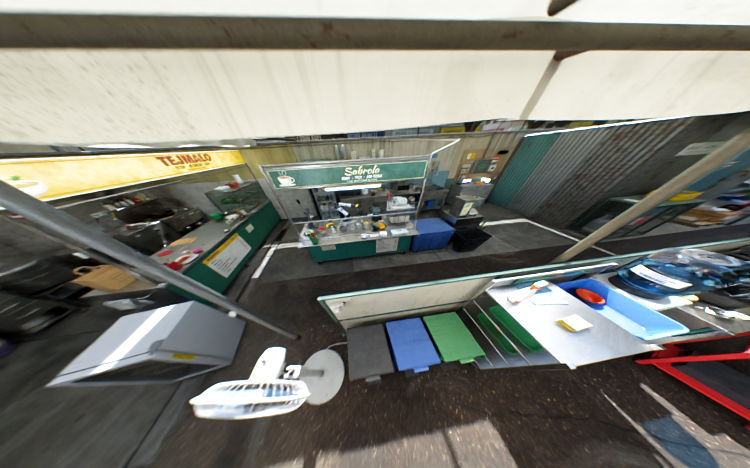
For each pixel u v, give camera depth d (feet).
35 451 3.507
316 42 0.813
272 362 2.236
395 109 1.244
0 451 3.530
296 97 1.100
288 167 4.484
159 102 1.015
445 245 8.986
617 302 3.295
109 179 4.119
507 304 3.032
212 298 2.507
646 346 2.341
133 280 5.003
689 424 3.410
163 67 0.925
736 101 1.551
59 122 1.049
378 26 0.790
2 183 1.105
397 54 1.024
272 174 4.562
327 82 1.079
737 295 3.351
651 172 7.866
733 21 1.066
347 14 0.834
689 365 3.769
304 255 9.411
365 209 12.589
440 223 8.763
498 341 3.425
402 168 4.981
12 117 0.998
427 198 12.627
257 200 11.877
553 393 3.916
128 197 10.243
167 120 1.079
